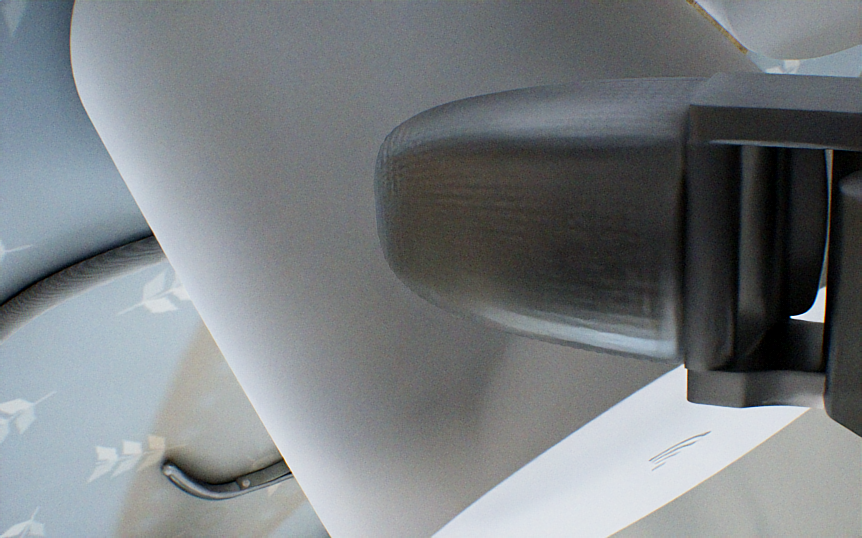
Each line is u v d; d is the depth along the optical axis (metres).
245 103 0.168
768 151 0.098
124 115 0.194
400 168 0.106
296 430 0.164
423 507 0.142
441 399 0.140
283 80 0.165
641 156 0.093
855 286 0.082
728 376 0.097
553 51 0.154
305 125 0.161
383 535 0.149
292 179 0.160
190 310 0.301
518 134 0.099
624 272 0.096
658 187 0.092
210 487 0.362
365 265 0.150
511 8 0.159
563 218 0.097
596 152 0.095
